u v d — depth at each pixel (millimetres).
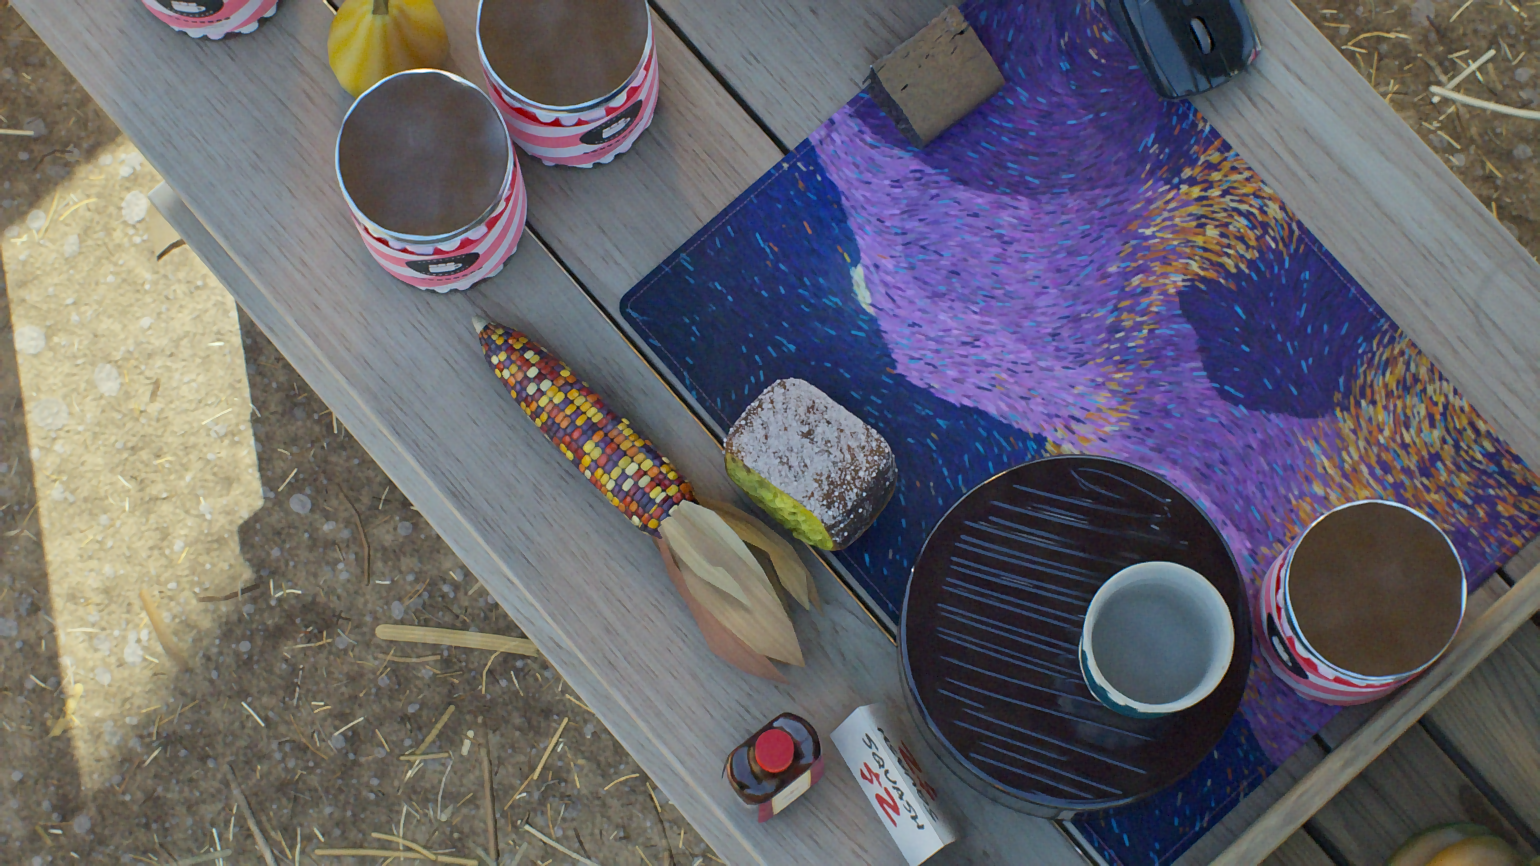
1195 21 2113
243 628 2790
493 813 2761
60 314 2838
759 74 2143
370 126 1999
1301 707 2069
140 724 2777
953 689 2010
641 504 2058
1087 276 2117
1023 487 2030
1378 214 2124
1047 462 2034
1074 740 2005
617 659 2079
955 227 2124
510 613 2569
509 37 2007
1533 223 2840
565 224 2127
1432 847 1958
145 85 2146
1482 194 2845
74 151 2862
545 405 2071
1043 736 2005
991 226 2124
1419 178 2127
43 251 2847
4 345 2833
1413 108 2858
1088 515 2027
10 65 2876
